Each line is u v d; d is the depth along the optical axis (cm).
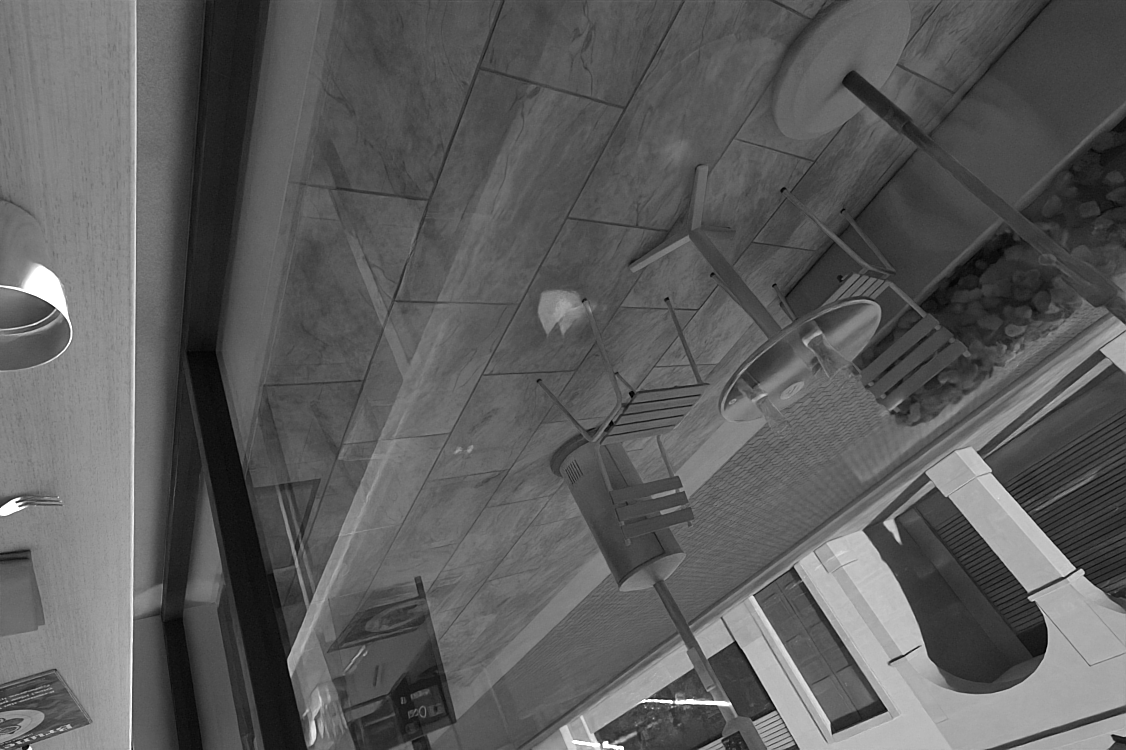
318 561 340.3
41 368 53.3
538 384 295.1
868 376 279.9
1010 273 258.1
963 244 262.6
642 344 306.9
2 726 99.6
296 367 218.7
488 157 184.8
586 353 291.8
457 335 242.4
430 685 392.4
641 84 187.4
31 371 53.1
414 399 262.8
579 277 246.4
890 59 212.7
